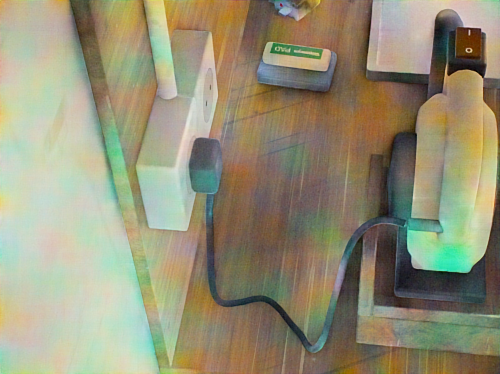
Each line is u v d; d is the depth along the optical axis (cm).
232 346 108.8
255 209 120.9
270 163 125.6
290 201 121.5
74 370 78.2
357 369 106.3
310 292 112.8
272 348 108.4
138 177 85.3
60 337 73.9
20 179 63.2
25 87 62.8
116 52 76.2
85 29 70.3
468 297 103.3
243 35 141.3
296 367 106.7
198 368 107.2
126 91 80.1
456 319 102.0
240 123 130.3
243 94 133.7
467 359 106.5
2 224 60.7
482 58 91.0
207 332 110.0
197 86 90.1
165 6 91.6
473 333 103.6
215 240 118.1
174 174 84.2
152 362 106.7
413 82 133.4
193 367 107.3
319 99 132.5
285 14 141.4
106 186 83.3
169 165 84.0
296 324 110.2
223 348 108.6
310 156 126.0
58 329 73.3
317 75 132.1
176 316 108.2
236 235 118.5
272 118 130.6
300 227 118.8
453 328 103.3
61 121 70.3
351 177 123.5
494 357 106.5
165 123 87.2
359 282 113.4
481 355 106.7
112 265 87.2
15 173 62.2
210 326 110.5
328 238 117.6
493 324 101.8
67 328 75.5
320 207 120.7
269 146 127.4
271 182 123.6
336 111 130.9
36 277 67.6
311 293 112.7
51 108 68.0
